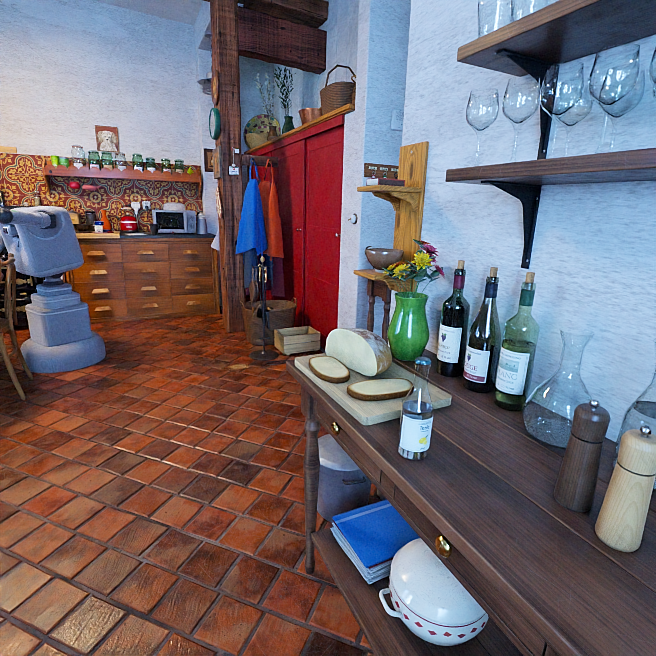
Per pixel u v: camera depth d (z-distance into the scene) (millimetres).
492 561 537
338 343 1152
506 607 578
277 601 1296
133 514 1648
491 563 534
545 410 966
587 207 858
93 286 4163
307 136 3450
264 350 3464
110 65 4195
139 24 4208
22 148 4066
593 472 614
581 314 892
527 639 548
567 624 454
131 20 4170
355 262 2936
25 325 4111
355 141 2779
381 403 932
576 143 866
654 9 628
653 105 730
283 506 1715
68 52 4023
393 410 901
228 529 1589
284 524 1618
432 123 1267
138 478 1862
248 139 4942
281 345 3517
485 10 1044
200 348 3616
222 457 2040
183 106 4576
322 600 1304
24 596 1274
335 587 1356
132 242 4205
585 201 861
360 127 2703
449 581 960
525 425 893
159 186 4673
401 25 2587
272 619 1236
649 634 443
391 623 1048
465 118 1143
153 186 4648
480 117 1094
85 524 1580
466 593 942
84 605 1255
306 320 3994
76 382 2839
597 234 845
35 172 4153
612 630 448
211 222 4871
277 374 3093
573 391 925
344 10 3466
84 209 4419
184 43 4421
